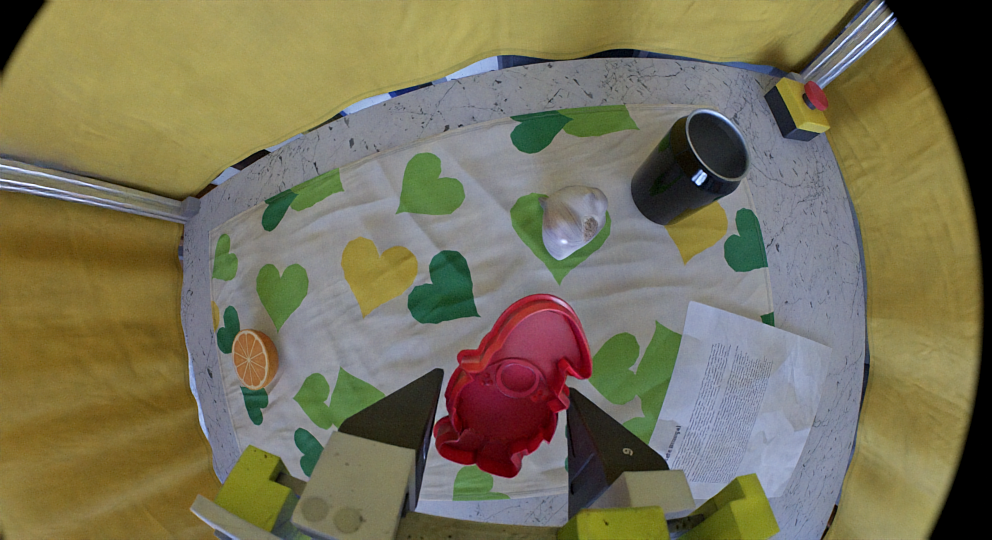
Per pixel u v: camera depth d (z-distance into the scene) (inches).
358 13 7.02
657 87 9.65
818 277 8.05
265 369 11.73
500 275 11.16
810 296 8.22
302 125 12.46
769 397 8.77
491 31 9.44
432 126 11.65
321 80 10.10
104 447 7.42
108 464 7.31
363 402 12.33
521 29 9.12
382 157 12.06
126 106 5.59
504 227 11.11
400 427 3.48
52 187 4.32
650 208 8.99
